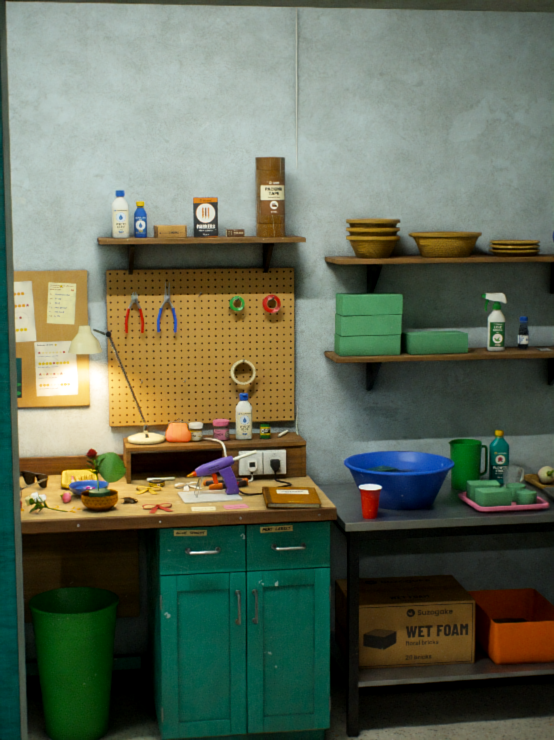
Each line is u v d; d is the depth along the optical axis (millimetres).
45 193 4850
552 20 5078
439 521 4637
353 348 4948
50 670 4622
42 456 4978
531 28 5069
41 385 4931
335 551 5219
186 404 5019
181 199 4935
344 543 5221
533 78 5097
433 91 5039
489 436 5262
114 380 4962
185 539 4442
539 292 5216
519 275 5193
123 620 5114
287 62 4932
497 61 5064
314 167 5002
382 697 5078
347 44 4961
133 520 4354
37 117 4810
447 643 4846
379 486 4661
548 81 5108
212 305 4985
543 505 4736
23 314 4885
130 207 4908
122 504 4521
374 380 5072
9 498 1131
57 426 4972
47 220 4864
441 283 5145
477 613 5042
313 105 4970
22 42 4766
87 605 4851
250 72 4915
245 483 4777
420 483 4713
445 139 5071
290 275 5019
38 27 4768
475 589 5339
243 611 4509
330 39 4948
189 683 4518
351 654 4671
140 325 4950
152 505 4505
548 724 4818
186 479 4903
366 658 4812
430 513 4715
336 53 4958
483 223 5141
